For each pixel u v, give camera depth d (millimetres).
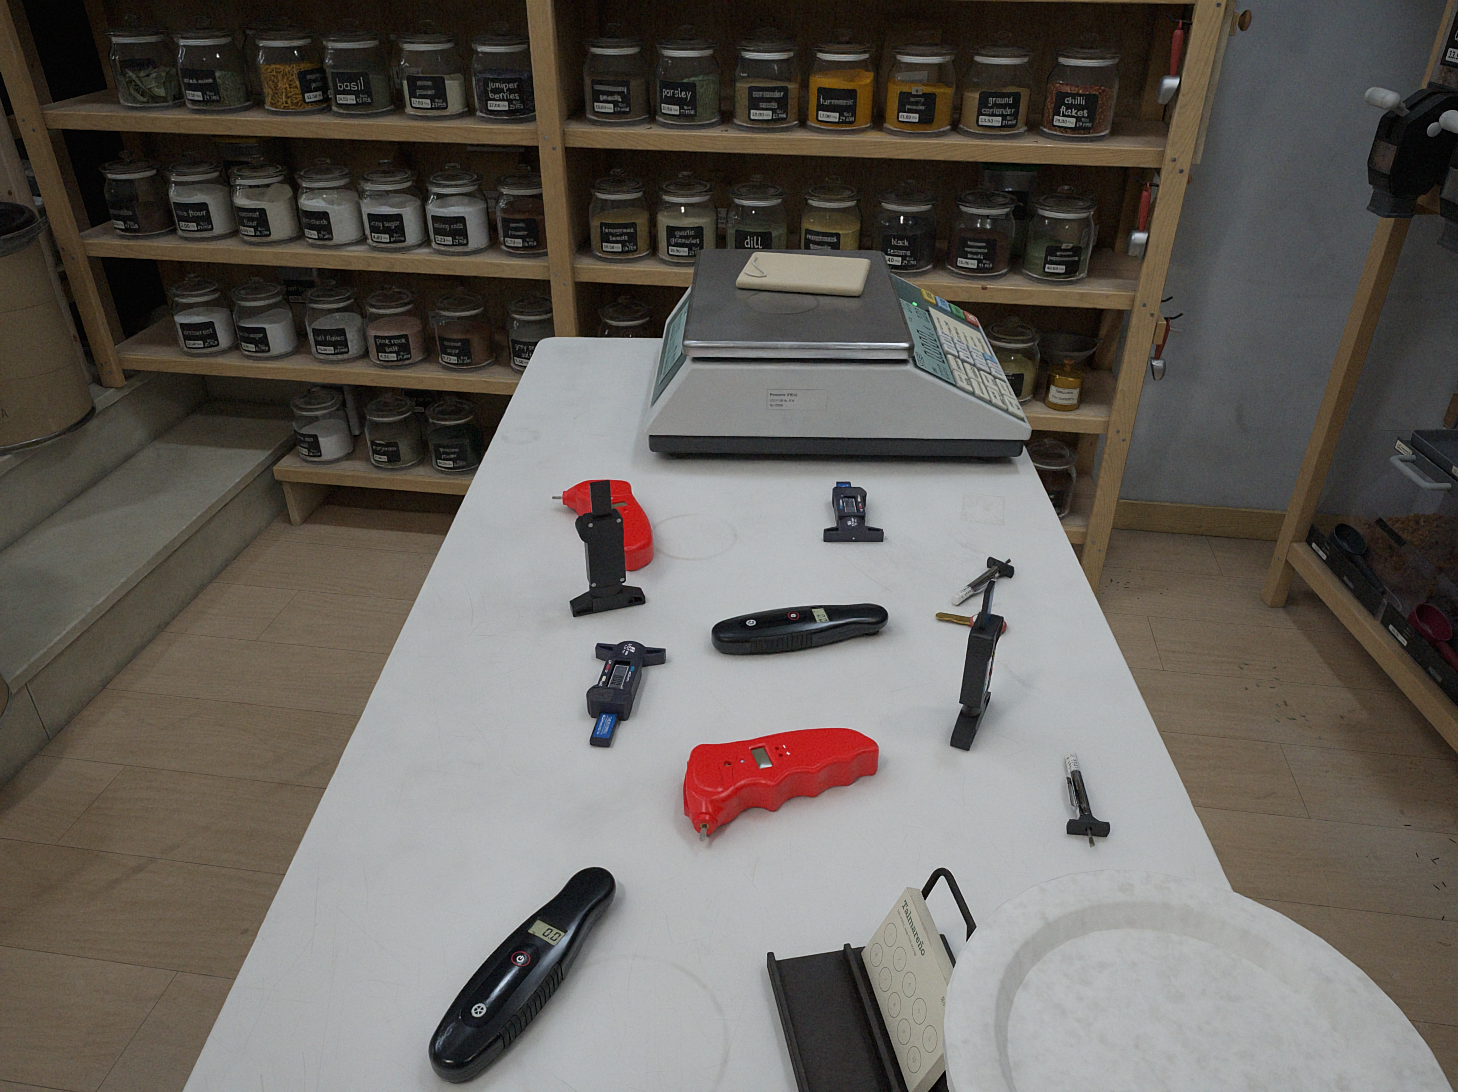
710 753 720
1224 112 2144
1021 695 811
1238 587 2425
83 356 2449
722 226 2303
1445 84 1747
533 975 579
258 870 1728
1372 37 2040
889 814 707
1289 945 283
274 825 1810
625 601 904
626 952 616
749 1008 586
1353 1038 265
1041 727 780
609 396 1276
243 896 1684
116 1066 1443
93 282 2348
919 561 969
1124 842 687
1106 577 2458
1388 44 2042
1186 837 691
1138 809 712
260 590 2406
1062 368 2192
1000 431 1095
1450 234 1625
